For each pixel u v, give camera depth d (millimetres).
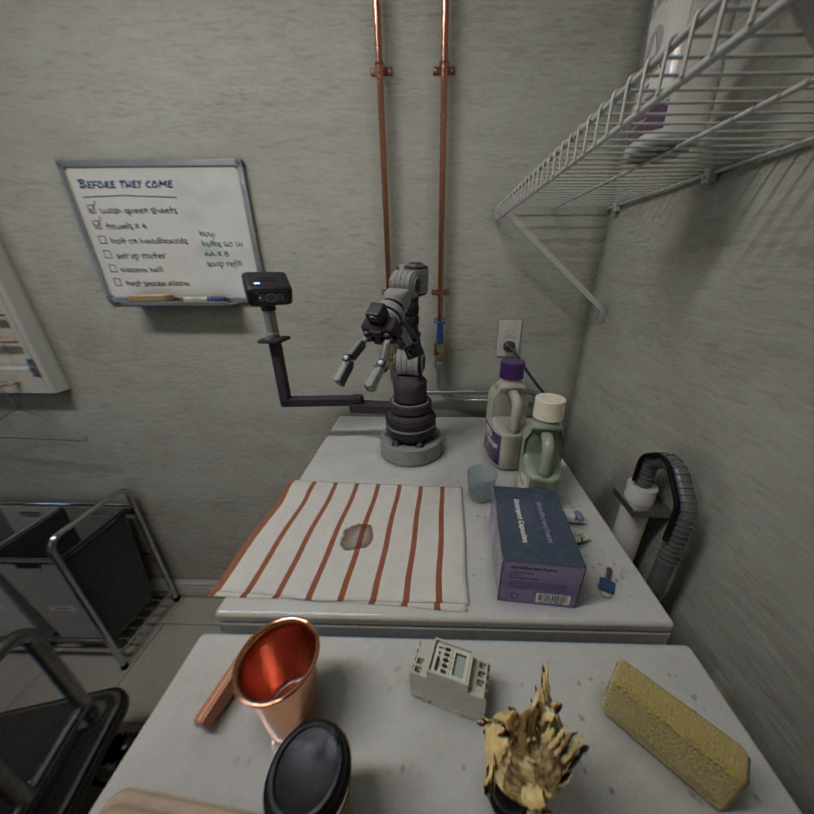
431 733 348
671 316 637
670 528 531
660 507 638
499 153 823
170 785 313
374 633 478
